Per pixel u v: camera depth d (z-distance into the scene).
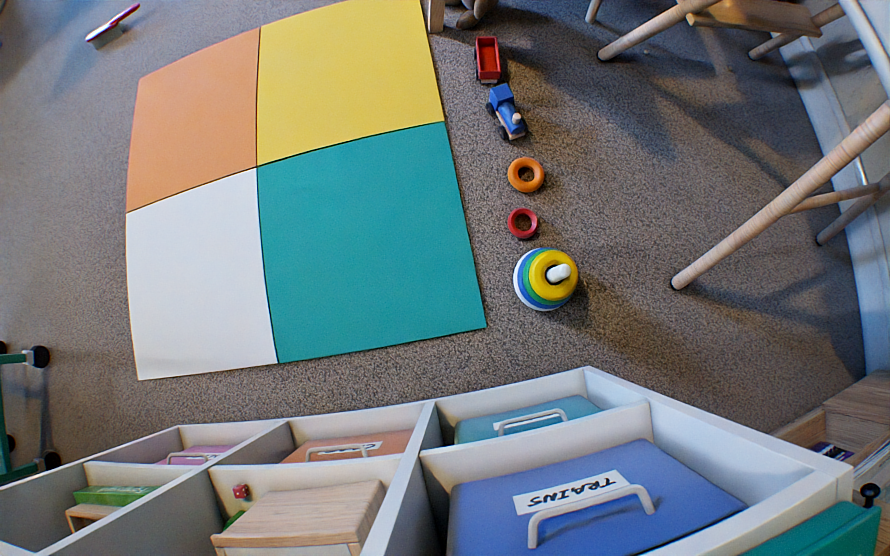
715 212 0.792
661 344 0.758
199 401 0.748
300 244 0.783
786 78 0.842
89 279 0.783
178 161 0.812
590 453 0.408
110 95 0.852
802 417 0.720
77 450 0.724
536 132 0.813
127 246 0.787
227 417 0.744
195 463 0.544
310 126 0.815
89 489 0.365
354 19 0.851
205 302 0.770
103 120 0.842
